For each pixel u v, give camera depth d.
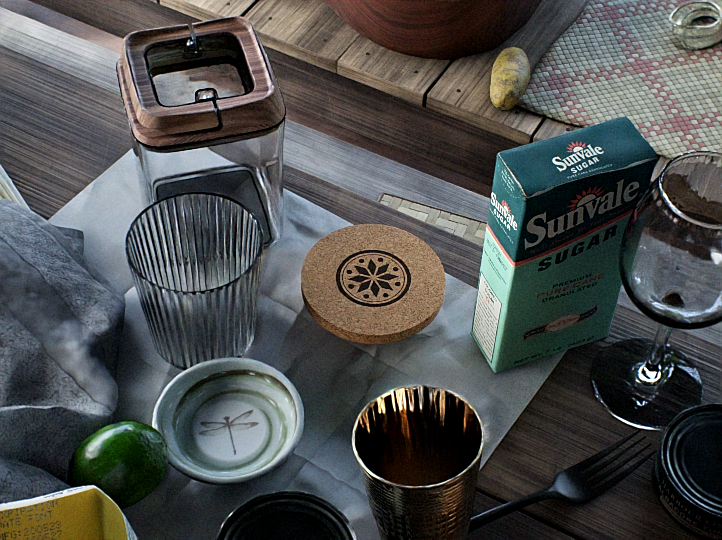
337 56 1.580
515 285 0.801
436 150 1.599
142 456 0.765
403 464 0.788
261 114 0.834
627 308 0.914
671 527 0.800
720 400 0.864
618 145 0.767
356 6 1.585
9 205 0.936
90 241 0.940
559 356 0.883
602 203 0.775
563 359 0.883
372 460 0.764
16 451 0.778
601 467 0.819
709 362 0.885
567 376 0.873
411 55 1.583
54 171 0.987
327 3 1.643
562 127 1.507
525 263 0.787
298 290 0.915
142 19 1.712
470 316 0.904
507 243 0.784
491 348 0.860
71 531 0.572
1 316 0.851
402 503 0.714
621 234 0.806
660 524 0.801
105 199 0.968
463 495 0.724
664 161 1.475
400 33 1.564
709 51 1.604
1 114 1.027
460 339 0.890
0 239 0.888
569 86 1.550
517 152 0.761
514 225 0.767
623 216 0.793
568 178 0.748
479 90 1.546
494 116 1.517
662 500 0.802
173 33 0.875
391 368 0.872
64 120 1.025
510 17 1.584
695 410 0.821
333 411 0.848
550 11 1.651
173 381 0.831
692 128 1.508
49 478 0.761
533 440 0.839
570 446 0.837
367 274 0.887
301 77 1.632
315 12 1.635
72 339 0.852
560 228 0.775
